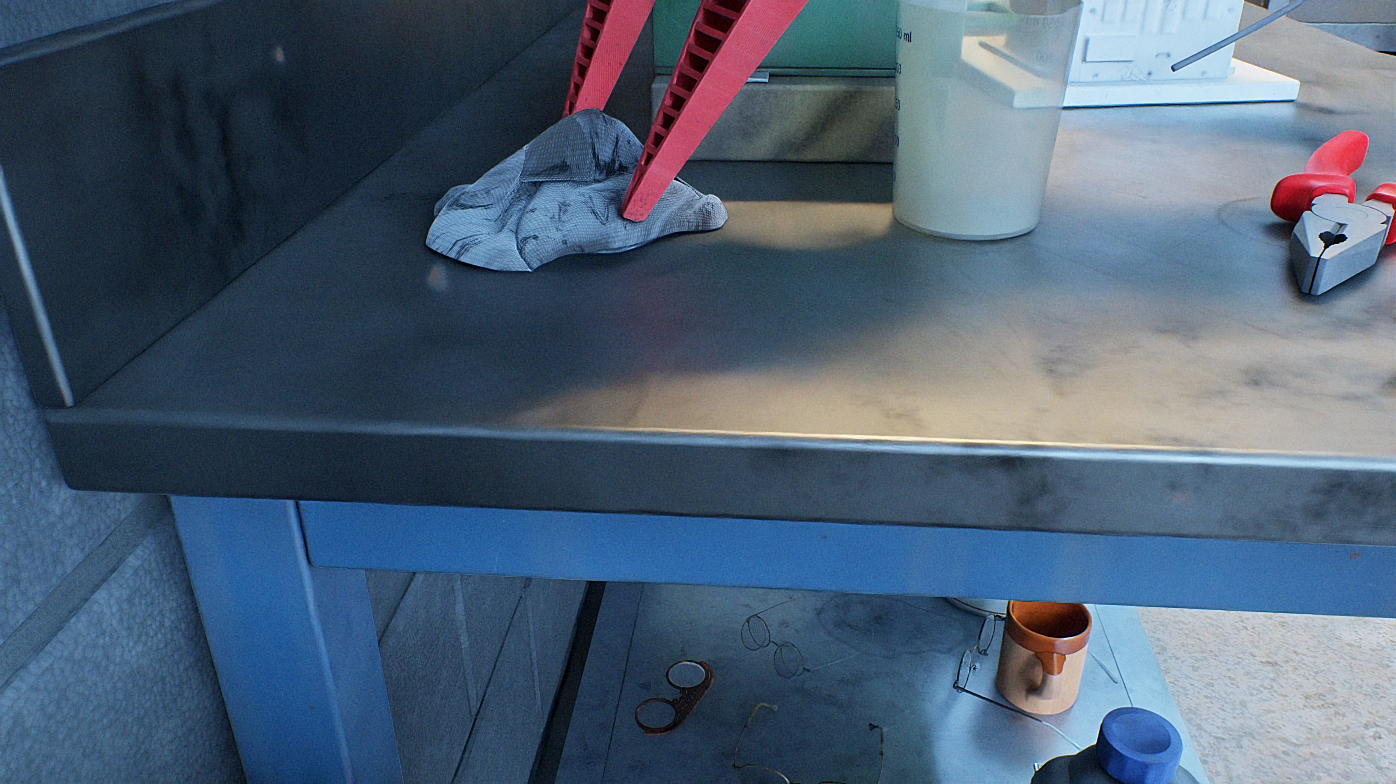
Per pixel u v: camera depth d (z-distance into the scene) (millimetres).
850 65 550
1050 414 316
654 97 546
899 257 432
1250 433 305
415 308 389
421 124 614
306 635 387
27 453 335
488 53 744
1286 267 420
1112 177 530
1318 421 311
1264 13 994
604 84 474
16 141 294
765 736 1090
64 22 346
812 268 422
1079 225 466
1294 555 338
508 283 410
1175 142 588
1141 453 298
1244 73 690
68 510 355
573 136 449
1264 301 390
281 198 448
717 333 368
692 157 559
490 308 389
